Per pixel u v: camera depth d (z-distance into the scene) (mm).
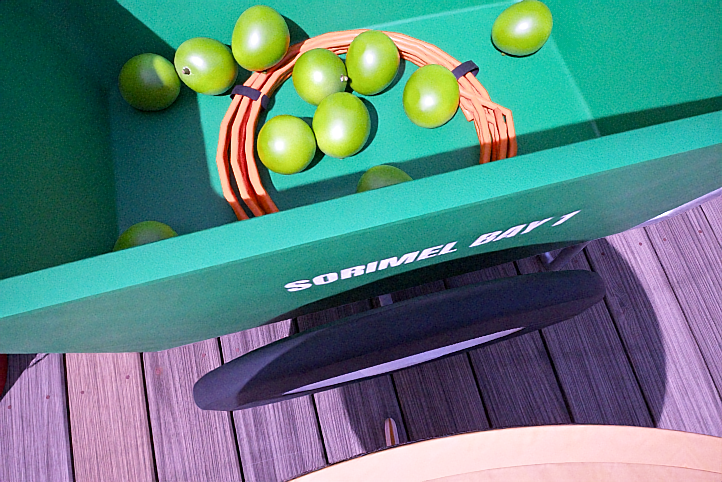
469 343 664
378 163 619
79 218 504
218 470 747
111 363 802
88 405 778
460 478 168
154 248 191
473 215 275
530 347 816
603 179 271
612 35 572
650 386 794
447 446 171
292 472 748
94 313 266
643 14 517
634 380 798
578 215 373
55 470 742
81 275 187
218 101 651
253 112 611
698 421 774
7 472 740
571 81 665
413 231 274
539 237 437
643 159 206
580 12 618
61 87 532
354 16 670
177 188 606
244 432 767
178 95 654
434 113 579
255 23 565
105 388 788
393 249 311
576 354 813
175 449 757
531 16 611
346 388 793
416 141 631
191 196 602
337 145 567
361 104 574
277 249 191
